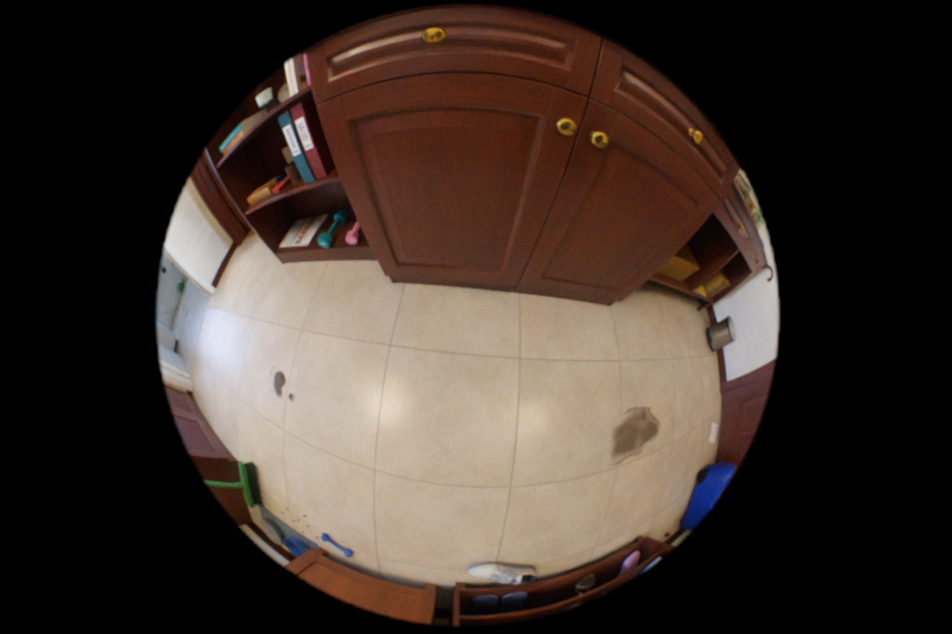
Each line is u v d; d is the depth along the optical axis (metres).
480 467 0.515
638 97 0.088
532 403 0.604
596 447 0.528
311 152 0.337
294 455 0.453
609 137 0.192
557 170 0.292
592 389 0.620
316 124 0.274
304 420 0.525
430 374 0.636
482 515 0.435
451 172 0.329
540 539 0.371
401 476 0.487
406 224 0.465
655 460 0.459
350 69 0.097
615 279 0.563
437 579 0.264
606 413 0.580
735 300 0.481
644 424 0.544
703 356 0.659
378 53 0.081
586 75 0.098
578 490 0.459
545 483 0.484
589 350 0.682
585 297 0.736
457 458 0.526
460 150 0.283
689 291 0.634
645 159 0.195
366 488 0.451
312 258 0.796
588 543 0.321
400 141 0.261
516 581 0.216
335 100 0.147
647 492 0.389
